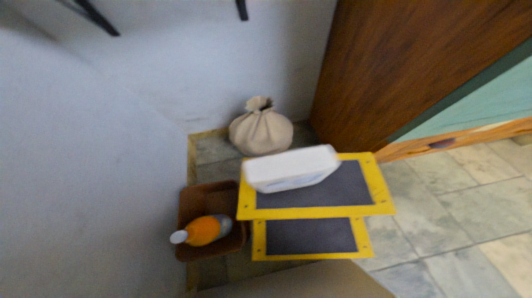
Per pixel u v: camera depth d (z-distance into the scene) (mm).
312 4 421
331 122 690
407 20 272
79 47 406
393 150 490
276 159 224
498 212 668
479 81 214
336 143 709
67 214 301
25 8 325
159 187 550
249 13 412
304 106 856
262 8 407
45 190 283
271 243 464
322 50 557
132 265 384
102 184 377
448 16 221
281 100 769
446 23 225
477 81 215
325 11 443
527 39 169
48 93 332
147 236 447
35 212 264
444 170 777
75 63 407
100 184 373
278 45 508
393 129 376
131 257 388
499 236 622
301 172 212
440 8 226
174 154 698
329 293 378
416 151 595
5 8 309
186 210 595
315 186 370
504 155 810
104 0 337
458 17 212
